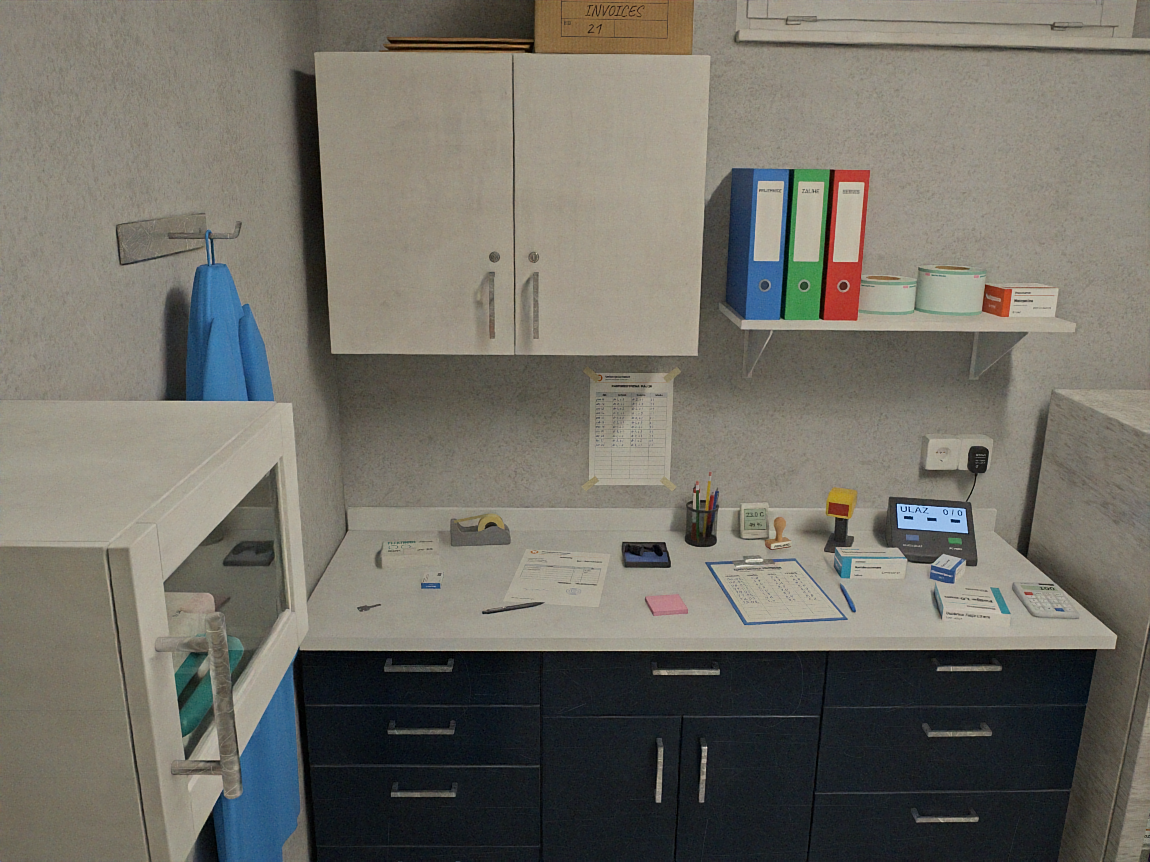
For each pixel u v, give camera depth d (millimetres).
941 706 2027
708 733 2033
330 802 2063
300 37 2019
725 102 2221
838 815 2094
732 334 2370
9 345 949
